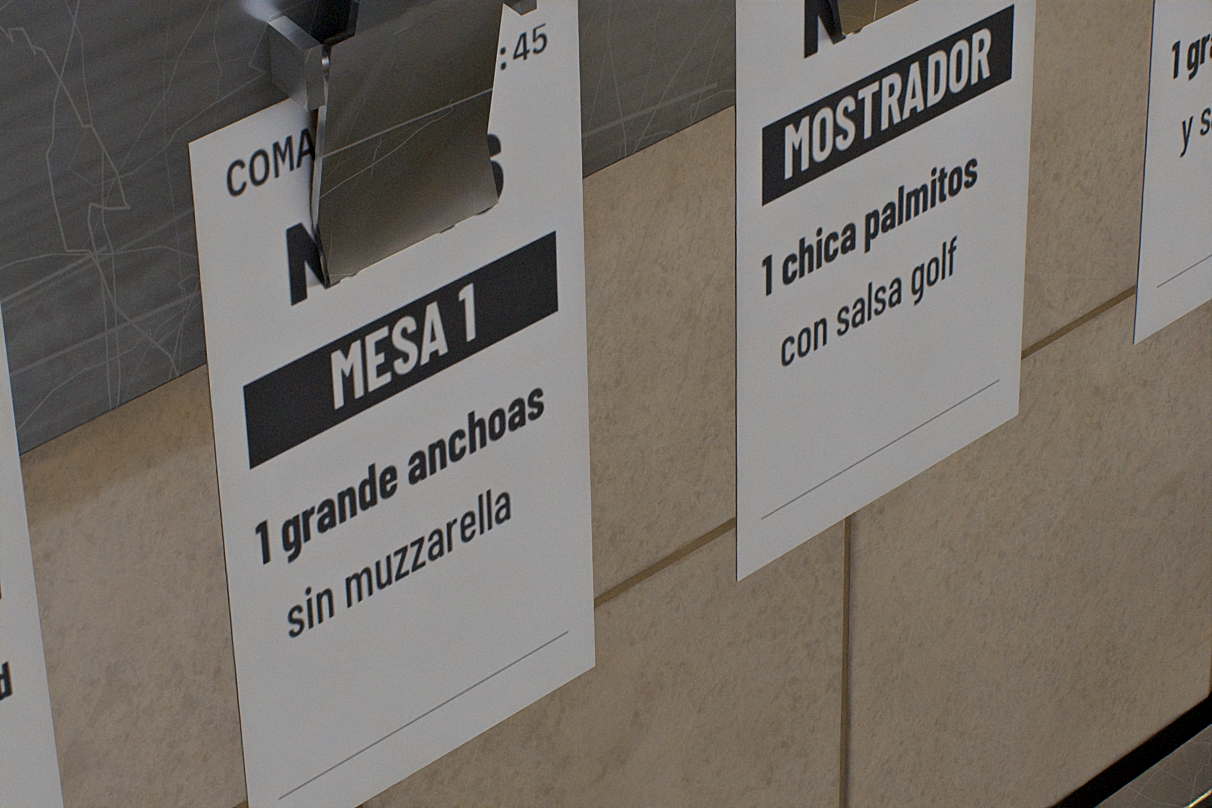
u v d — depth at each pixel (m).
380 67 0.451
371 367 0.481
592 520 0.935
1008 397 0.587
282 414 0.473
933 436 0.577
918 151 0.546
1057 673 1.121
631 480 0.940
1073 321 1.056
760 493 0.551
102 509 0.812
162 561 0.832
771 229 0.528
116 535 0.819
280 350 0.468
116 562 0.822
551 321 0.502
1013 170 0.565
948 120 0.548
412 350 0.485
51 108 0.426
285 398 0.472
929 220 0.554
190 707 0.857
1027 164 0.567
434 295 0.484
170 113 0.440
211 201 0.450
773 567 0.997
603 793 0.982
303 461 0.479
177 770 0.862
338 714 0.503
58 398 0.444
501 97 0.479
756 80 0.513
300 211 0.461
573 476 0.518
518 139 0.484
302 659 0.493
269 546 0.480
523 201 0.489
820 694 1.036
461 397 0.495
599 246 0.897
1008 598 1.085
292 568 0.485
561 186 0.493
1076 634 1.120
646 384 0.929
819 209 0.534
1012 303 0.578
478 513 0.507
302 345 0.470
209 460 0.830
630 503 0.943
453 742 0.522
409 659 0.509
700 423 0.951
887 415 0.566
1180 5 0.580
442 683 0.516
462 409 0.497
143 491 0.819
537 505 0.515
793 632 1.015
